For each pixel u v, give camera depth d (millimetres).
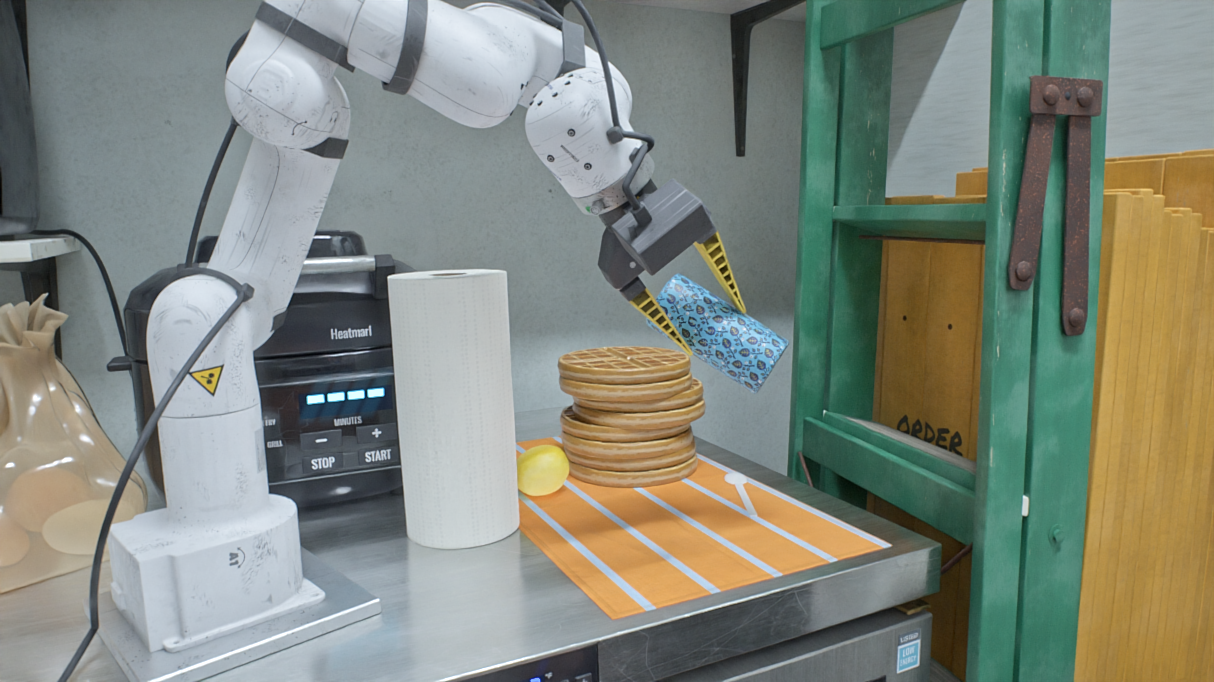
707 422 1706
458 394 824
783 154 1707
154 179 1212
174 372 642
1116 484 860
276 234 762
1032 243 771
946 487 878
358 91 1324
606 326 1575
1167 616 946
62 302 1179
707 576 769
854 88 1109
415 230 1393
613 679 674
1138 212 818
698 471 1079
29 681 610
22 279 1152
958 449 1050
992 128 771
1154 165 1000
